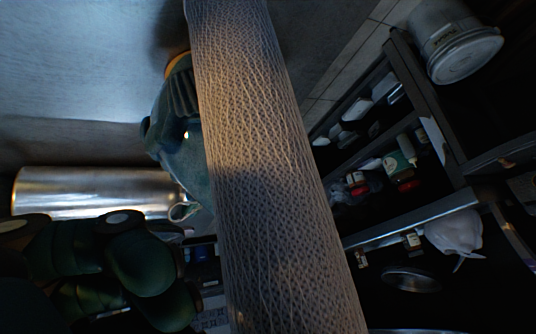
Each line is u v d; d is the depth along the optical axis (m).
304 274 0.085
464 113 1.427
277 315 0.081
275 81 0.121
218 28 0.129
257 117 0.108
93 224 0.073
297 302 0.082
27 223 0.071
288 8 0.209
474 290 1.593
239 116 0.109
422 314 1.937
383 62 1.525
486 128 1.461
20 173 0.290
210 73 0.121
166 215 0.367
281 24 0.221
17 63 0.201
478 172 1.111
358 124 2.089
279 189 0.096
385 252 1.883
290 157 0.104
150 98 0.264
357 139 2.132
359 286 2.514
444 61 1.180
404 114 2.041
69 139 0.291
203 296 4.863
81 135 0.290
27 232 0.067
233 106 0.111
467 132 1.344
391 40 1.454
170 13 0.191
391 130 1.490
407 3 1.281
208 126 0.117
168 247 0.070
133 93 0.253
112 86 0.239
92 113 0.264
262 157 0.101
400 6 1.290
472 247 1.119
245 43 0.124
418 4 1.292
